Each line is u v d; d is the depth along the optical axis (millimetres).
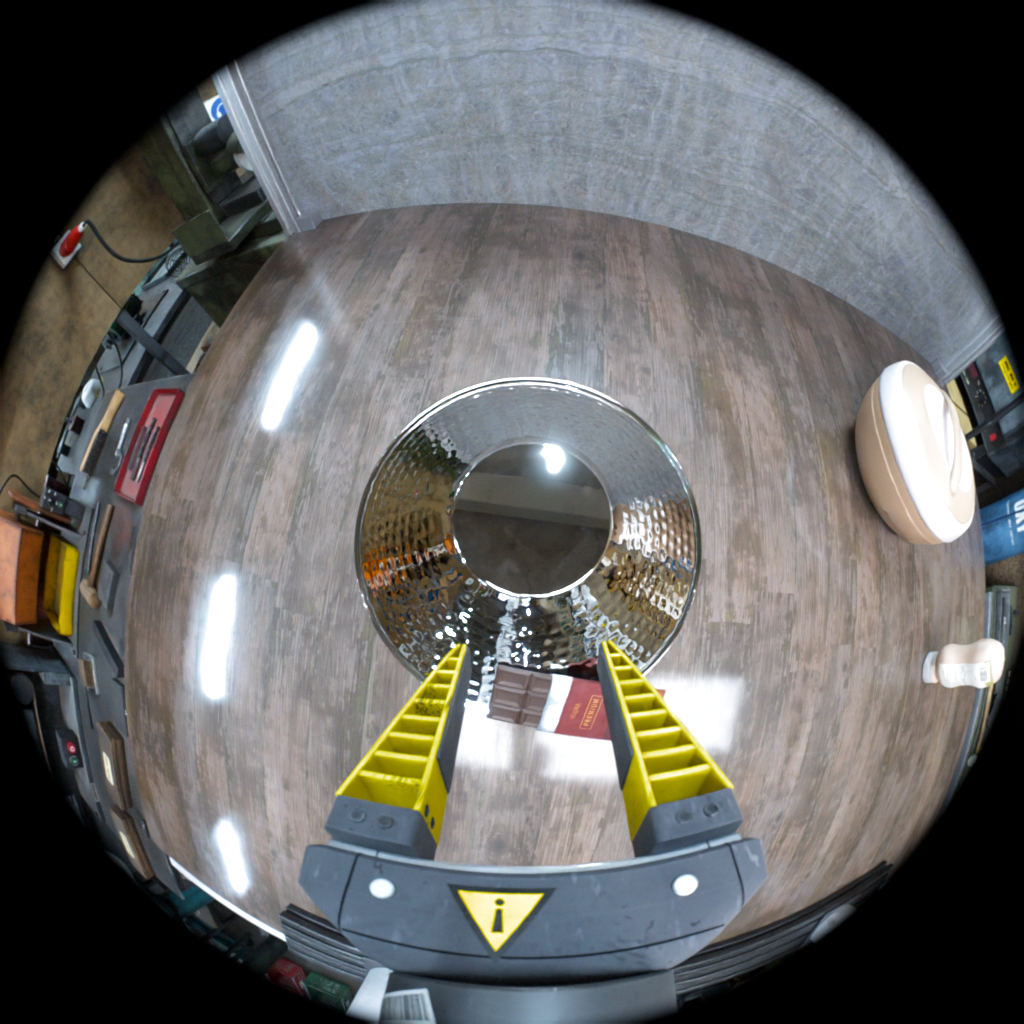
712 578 340
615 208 492
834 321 446
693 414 390
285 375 426
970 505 190
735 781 277
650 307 436
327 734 308
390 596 330
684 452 377
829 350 424
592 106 296
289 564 357
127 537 446
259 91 188
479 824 281
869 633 306
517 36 176
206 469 394
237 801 274
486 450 319
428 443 361
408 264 474
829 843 216
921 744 230
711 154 320
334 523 368
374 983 128
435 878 52
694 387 400
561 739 305
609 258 466
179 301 794
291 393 416
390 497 352
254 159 326
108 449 509
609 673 135
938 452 207
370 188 483
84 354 443
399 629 327
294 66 164
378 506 358
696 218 460
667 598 322
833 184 246
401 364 418
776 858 229
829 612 320
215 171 464
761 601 331
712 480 368
